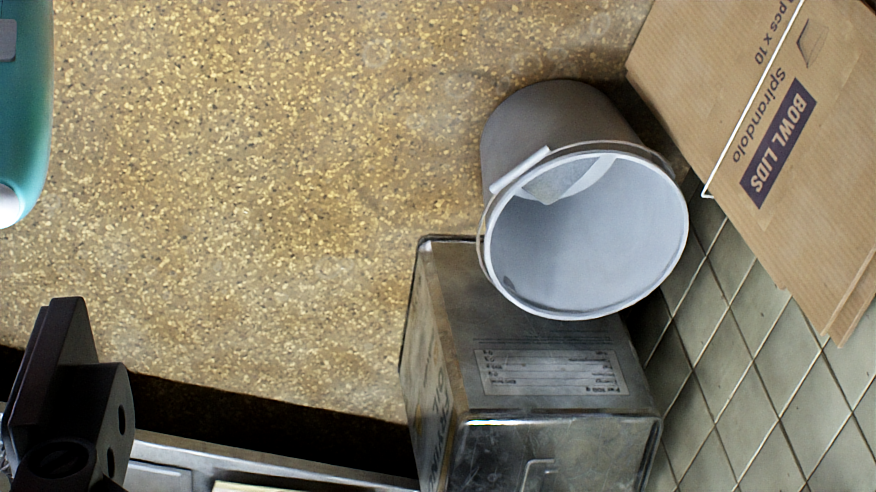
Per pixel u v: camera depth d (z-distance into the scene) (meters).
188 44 1.916
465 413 1.827
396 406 2.259
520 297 1.922
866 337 1.622
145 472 2.036
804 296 1.633
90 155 1.983
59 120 1.952
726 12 1.810
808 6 1.679
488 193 1.905
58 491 0.240
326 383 2.222
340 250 2.103
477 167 2.057
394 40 1.945
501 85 1.995
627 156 1.814
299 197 2.051
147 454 2.044
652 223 1.961
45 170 0.371
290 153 2.014
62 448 0.252
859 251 1.566
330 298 2.143
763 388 1.793
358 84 1.972
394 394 2.247
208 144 1.994
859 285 1.605
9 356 2.138
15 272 2.065
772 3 1.735
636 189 2.008
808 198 1.646
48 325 0.277
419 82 1.980
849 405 1.624
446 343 1.931
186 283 2.104
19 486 0.242
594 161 2.012
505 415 1.822
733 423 1.837
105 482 0.250
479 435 1.835
